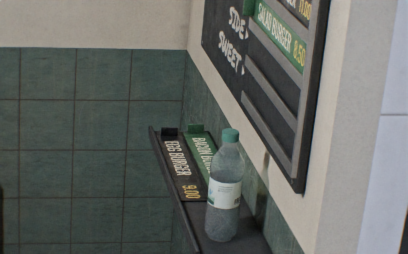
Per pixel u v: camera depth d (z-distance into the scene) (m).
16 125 2.513
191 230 1.733
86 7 2.424
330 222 1.465
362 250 1.500
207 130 2.266
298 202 1.562
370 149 1.427
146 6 2.456
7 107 2.487
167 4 2.465
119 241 2.717
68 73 2.485
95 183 2.628
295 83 1.522
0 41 2.412
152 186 2.668
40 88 2.485
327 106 1.423
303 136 1.486
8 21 2.395
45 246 2.675
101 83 2.515
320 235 1.471
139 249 2.741
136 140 2.602
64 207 2.638
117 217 2.685
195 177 1.970
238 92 1.894
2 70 2.444
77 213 2.654
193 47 2.437
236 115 1.984
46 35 2.431
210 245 1.709
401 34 1.361
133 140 2.600
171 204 2.703
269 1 1.636
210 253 1.681
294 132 1.494
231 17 1.952
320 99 1.455
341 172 1.433
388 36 1.358
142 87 2.544
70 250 2.697
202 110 2.324
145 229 2.719
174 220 2.703
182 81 2.560
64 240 2.680
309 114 1.473
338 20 1.374
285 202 1.635
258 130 1.744
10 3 2.378
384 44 1.362
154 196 2.682
